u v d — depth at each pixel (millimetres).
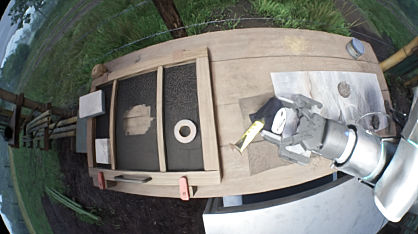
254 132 236
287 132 398
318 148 207
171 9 546
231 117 425
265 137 247
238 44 469
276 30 468
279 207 327
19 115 329
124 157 435
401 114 245
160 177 358
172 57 421
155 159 391
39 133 1082
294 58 441
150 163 390
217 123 426
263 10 1448
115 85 432
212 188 393
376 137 144
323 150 198
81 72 1536
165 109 415
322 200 312
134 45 1442
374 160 131
